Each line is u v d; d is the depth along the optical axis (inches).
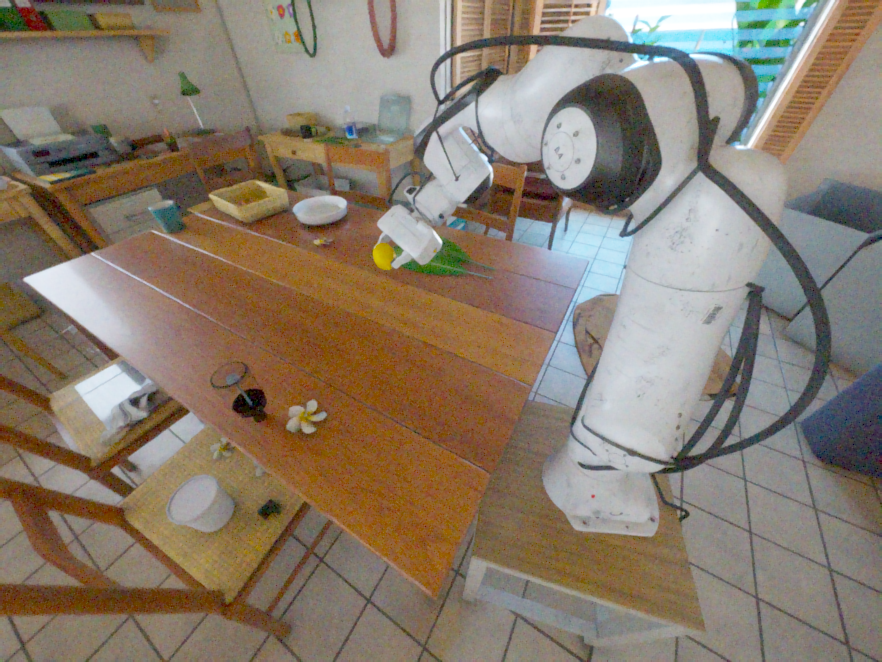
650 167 10.41
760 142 84.49
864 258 54.90
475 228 111.32
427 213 28.56
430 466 20.49
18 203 66.67
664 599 21.09
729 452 12.50
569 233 106.37
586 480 22.14
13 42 71.13
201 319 32.20
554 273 36.34
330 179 64.72
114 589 17.56
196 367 27.42
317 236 45.04
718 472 48.19
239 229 47.55
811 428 51.04
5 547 43.71
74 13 72.48
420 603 38.12
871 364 58.28
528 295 33.46
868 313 56.56
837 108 77.94
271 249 42.63
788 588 38.03
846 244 60.42
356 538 17.74
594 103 10.27
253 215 48.48
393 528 17.97
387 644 35.62
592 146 10.65
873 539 41.31
